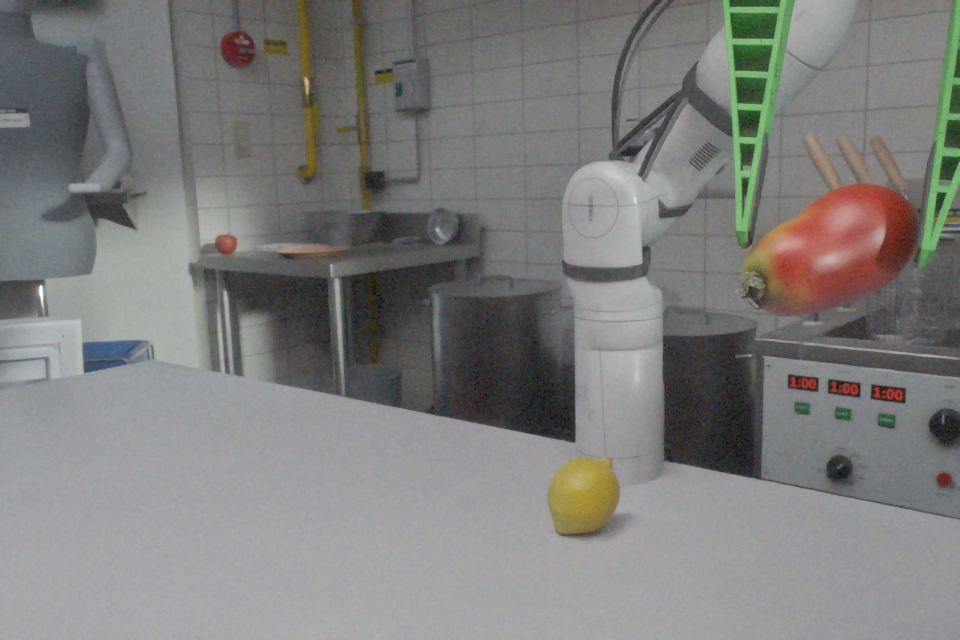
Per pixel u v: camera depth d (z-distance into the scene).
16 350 1.808
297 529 0.828
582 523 0.774
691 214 2.391
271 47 2.950
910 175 2.027
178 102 2.769
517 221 2.775
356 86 3.074
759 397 1.500
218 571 0.745
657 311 0.900
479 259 2.899
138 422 1.216
